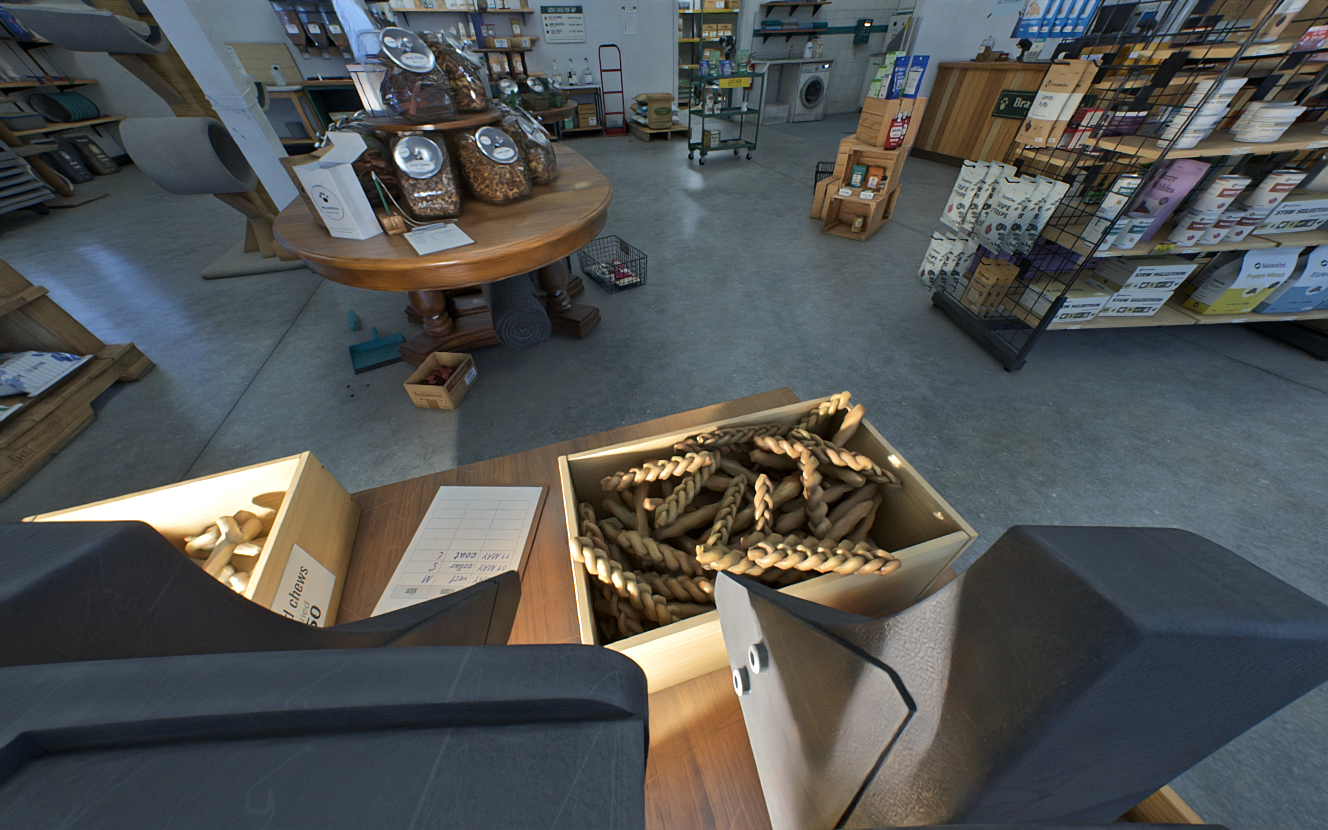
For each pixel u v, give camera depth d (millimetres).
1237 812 842
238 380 1971
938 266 2054
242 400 1857
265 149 2460
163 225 3729
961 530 375
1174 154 1346
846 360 1989
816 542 371
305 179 1138
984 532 1290
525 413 1751
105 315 2477
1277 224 1607
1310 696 981
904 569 374
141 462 1590
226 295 2659
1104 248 1561
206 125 2437
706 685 401
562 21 6180
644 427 672
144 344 2228
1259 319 1776
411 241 1192
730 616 123
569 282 2466
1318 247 1649
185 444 1657
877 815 59
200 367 2058
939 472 1469
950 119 4745
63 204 4109
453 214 1391
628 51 6654
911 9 7267
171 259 3127
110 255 3193
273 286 2750
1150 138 1508
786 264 2852
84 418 1742
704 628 323
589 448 639
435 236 1220
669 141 6480
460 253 1130
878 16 7479
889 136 2897
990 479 1442
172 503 459
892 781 56
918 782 51
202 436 1689
